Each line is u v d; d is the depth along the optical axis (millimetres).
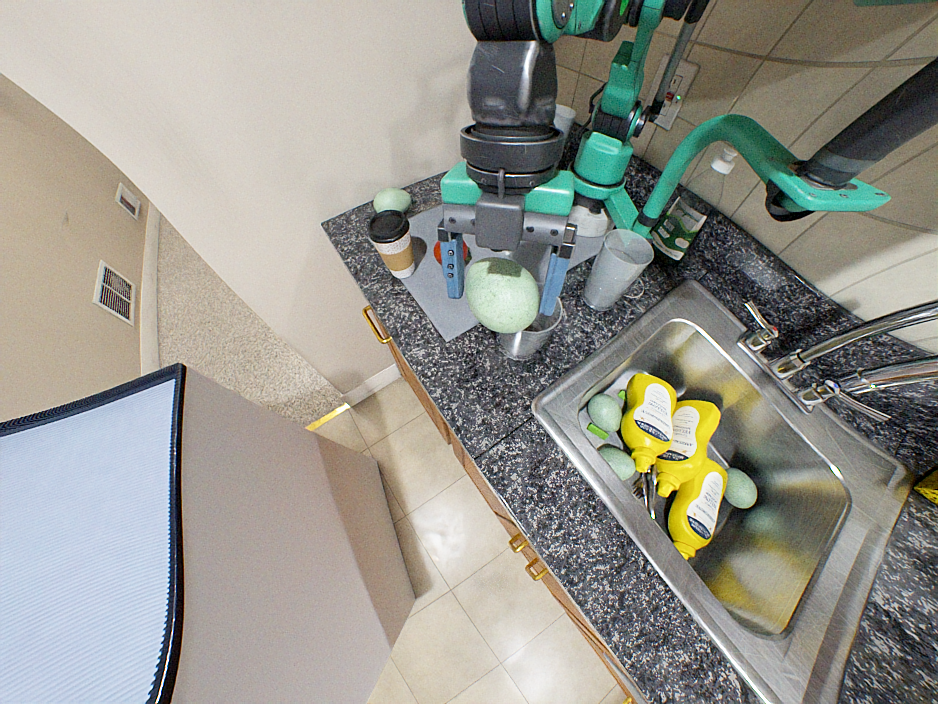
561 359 430
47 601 220
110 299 1261
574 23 116
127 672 197
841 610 258
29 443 292
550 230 167
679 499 439
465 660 859
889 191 282
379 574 744
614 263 523
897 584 272
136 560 233
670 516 433
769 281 429
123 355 1210
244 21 297
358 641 477
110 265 1368
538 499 340
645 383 521
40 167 1247
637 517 322
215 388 386
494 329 239
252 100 370
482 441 375
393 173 627
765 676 236
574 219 528
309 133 463
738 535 396
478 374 421
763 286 443
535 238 173
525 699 789
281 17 313
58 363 884
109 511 255
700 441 438
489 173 145
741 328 449
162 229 2088
